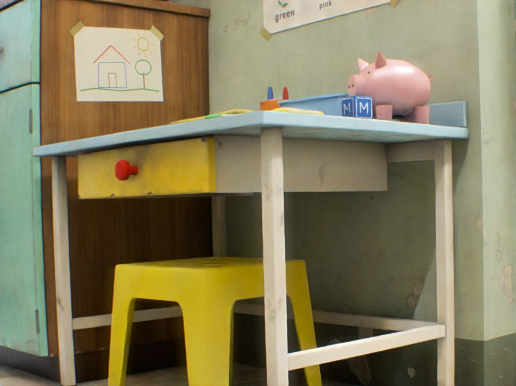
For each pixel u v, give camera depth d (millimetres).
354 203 1586
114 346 1378
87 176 1411
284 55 1696
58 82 1593
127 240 1720
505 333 1448
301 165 1314
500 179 1425
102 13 1657
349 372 1618
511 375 1467
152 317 1676
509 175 1446
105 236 1682
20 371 1765
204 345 1236
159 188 1262
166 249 1792
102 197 1382
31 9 1547
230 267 1281
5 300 1681
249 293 1305
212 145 1182
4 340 1698
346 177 1388
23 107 1581
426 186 1466
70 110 1615
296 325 1384
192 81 1829
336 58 1597
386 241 1536
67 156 1553
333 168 1365
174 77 1794
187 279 1261
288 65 1689
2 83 1647
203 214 1861
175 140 1281
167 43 1777
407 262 1505
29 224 1582
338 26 1588
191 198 1836
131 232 1727
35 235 1570
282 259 1120
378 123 1224
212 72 1859
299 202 1688
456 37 1402
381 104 1313
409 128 1276
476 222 1398
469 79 1390
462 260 1422
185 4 1919
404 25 1478
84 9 1627
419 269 1487
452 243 1394
